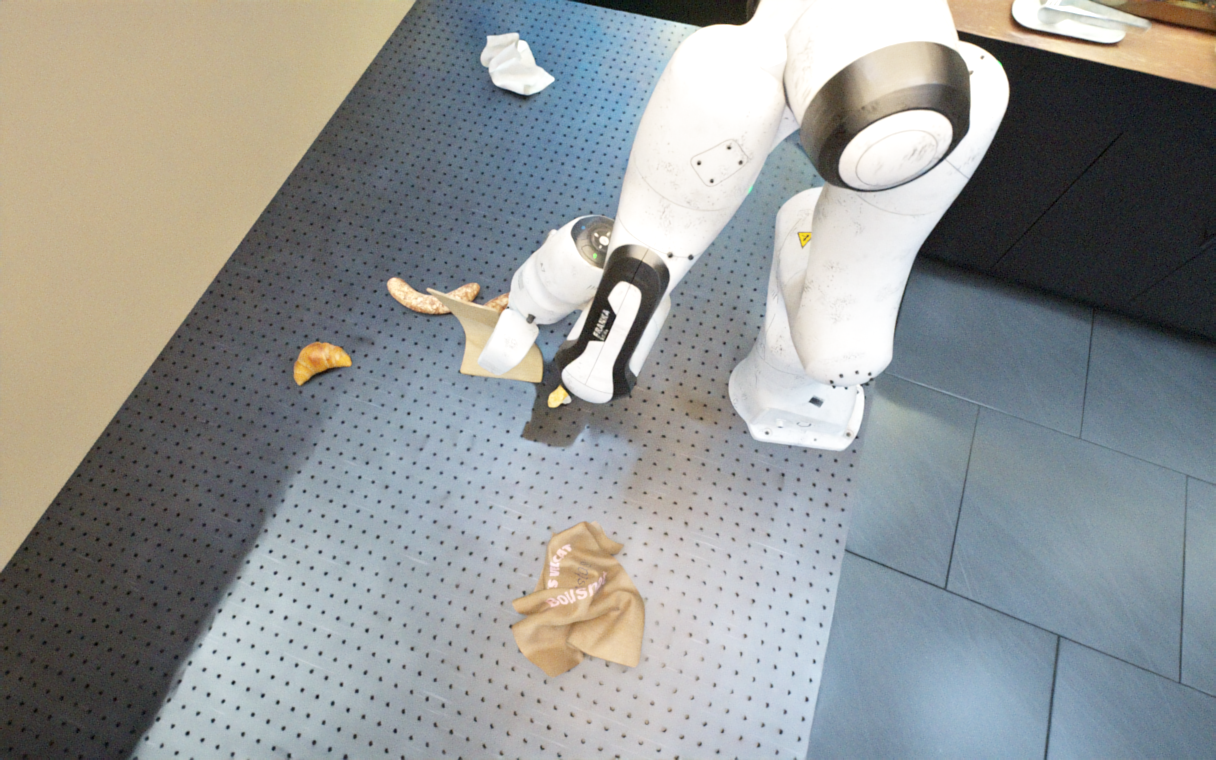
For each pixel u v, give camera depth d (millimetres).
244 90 1089
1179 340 1954
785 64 420
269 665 863
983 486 1777
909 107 348
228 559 927
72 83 829
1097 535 1711
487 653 861
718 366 1037
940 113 353
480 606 887
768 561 901
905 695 1560
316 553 926
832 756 1510
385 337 1081
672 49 1370
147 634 885
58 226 864
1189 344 1947
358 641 872
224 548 934
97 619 896
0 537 913
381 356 1065
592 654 813
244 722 834
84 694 854
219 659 868
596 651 813
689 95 421
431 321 1092
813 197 707
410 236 1173
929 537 1722
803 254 683
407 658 861
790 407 909
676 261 533
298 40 1170
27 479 926
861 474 1803
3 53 749
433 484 966
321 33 1219
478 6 1453
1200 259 1634
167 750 823
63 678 864
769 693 829
